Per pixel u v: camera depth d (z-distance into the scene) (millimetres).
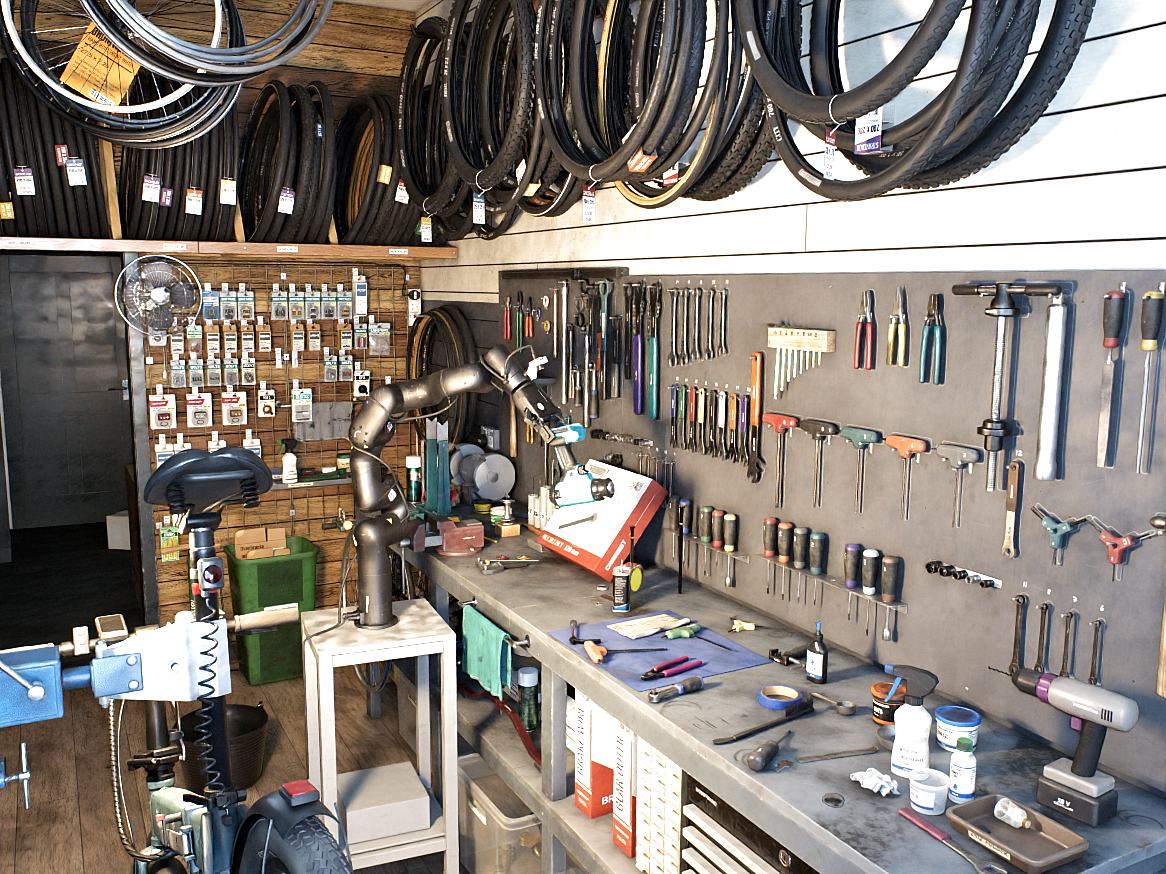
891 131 1920
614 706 2292
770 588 2698
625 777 2421
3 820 3435
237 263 4657
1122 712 1633
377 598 2903
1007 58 1744
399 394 2781
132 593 5956
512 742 3035
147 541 4620
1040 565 1950
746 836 1981
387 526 2906
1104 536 1803
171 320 4332
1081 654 1884
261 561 4494
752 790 1842
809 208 2494
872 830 1668
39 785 3675
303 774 3771
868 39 2284
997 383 1963
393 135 4255
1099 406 1819
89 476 7624
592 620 2705
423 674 3191
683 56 2232
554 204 3176
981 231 2045
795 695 2193
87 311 7464
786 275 2557
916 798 1723
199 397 4657
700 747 1985
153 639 1446
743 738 2004
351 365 4847
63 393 7463
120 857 3218
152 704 1947
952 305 2098
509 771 2903
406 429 5144
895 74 1774
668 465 3105
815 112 1957
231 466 1430
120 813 1934
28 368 7361
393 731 4138
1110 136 1788
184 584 4737
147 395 4553
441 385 2715
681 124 2360
